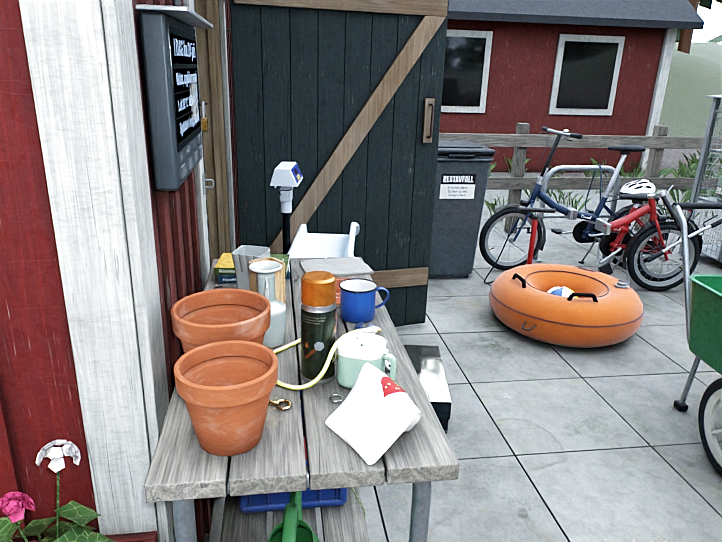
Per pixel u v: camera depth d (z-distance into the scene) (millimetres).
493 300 3387
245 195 2798
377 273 3141
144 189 929
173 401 989
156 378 992
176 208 1305
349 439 885
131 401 966
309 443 890
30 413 975
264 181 2806
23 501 826
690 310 2554
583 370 2926
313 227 2961
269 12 2566
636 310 3147
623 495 2060
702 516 1974
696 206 2640
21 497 834
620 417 2532
